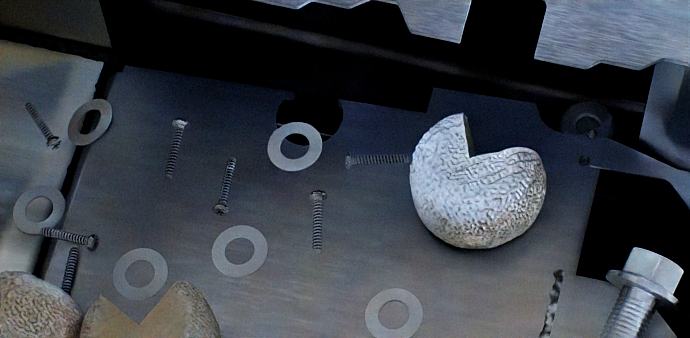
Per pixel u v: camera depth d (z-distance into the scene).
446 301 0.844
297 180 0.880
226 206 0.872
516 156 0.831
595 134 0.868
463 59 0.925
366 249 0.860
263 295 0.857
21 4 0.910
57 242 0.884
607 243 0.934
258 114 0.898
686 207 0.887
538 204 0.842
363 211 0.869
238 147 0.892
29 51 0.936
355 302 0.849
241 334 0.850
